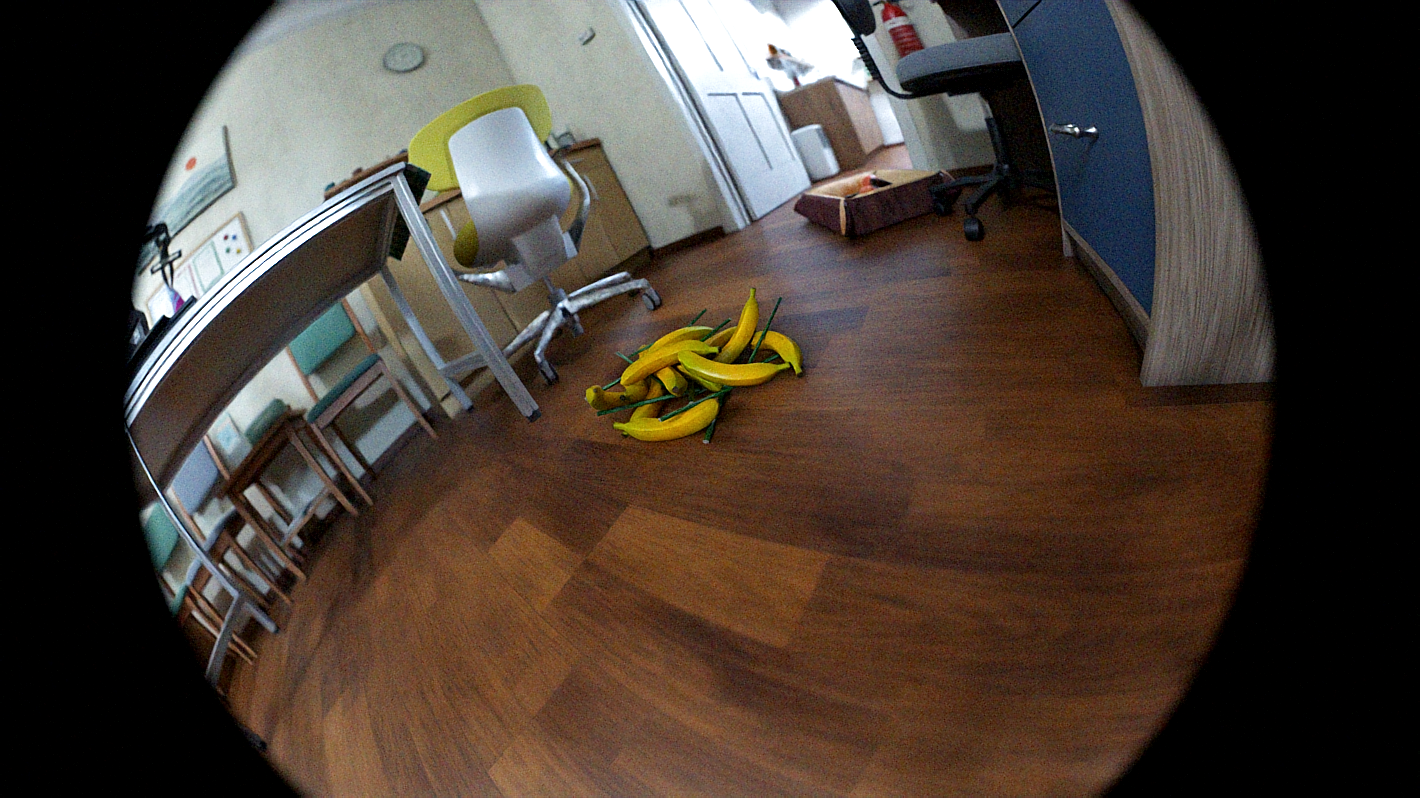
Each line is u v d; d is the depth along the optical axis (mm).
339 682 305
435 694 281
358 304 1332
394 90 1220
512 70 1793
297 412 916
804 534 333
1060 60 179
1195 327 131
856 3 478
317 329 1099
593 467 595
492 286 1098
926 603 219
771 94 2590
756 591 303
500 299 1577
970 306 493
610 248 2062
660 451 553
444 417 1530
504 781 175
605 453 616
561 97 1829
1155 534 119
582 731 223
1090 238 316
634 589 357
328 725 210
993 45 353
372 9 822
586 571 404
